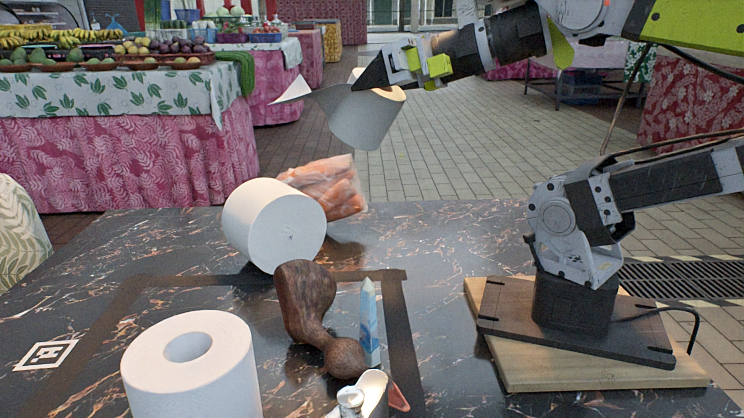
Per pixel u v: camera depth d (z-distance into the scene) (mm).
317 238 745
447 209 959
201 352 443
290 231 707
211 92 2763
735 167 398
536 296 559
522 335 550
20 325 625
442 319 619
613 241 491
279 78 5110
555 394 497
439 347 568
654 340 537
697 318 598
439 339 581
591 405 483
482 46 523
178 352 433
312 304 570
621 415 471
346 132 604
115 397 504
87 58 3599
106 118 2859
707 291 2162
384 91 589
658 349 527
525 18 494
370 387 363
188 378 380
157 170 2976
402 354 557
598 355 528
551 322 556
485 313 589
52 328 617
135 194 3032
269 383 518
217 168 3056
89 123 2866
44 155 2929
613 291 519
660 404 483
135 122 2860
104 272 748
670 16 397
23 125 2861
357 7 17469
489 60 531
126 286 708
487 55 527
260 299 669
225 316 453
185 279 723
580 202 496
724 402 485
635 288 2183
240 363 399
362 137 604
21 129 2870
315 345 546
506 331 555
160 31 4979
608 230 535
